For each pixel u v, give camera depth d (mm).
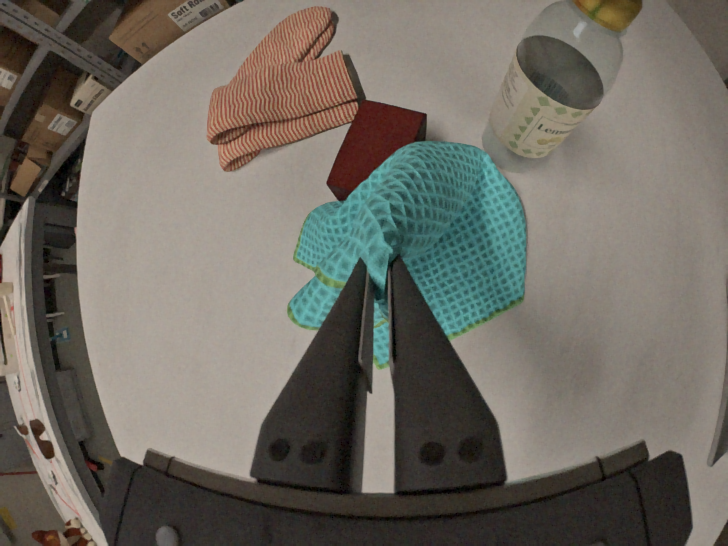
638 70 176
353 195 170
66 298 1451
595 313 192
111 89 651
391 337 68
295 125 236
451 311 213
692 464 139
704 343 156
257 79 219
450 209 139
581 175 197
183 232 265
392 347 66
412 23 228
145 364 274
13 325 381
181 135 274
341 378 59
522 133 149
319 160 240
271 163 248
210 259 257
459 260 207
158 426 270
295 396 56
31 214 391
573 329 196
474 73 216
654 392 171
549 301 201
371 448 223
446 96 221
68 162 1214
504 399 205
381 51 233
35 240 410
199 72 277
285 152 246
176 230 267
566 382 195
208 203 260
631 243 186
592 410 187
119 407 288
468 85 217
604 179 192
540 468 194
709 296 157
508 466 200
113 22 562
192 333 259
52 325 1516
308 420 51
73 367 1430
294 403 54
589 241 195
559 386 196
